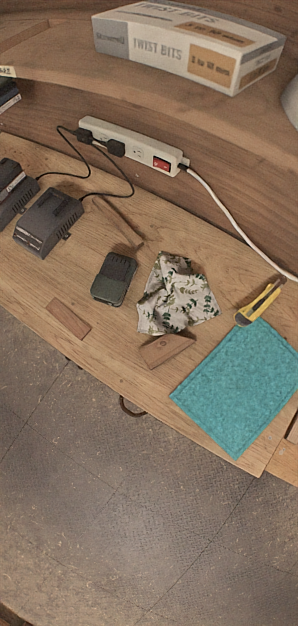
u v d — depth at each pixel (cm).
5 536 117.0
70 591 108.0
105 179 72.8
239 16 22.0
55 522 121.6
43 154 76.4
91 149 65.6
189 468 132.0
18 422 137.3
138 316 61.6
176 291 61.8
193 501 126.7
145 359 57.5
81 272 64.5
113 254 62.3
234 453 52.9
